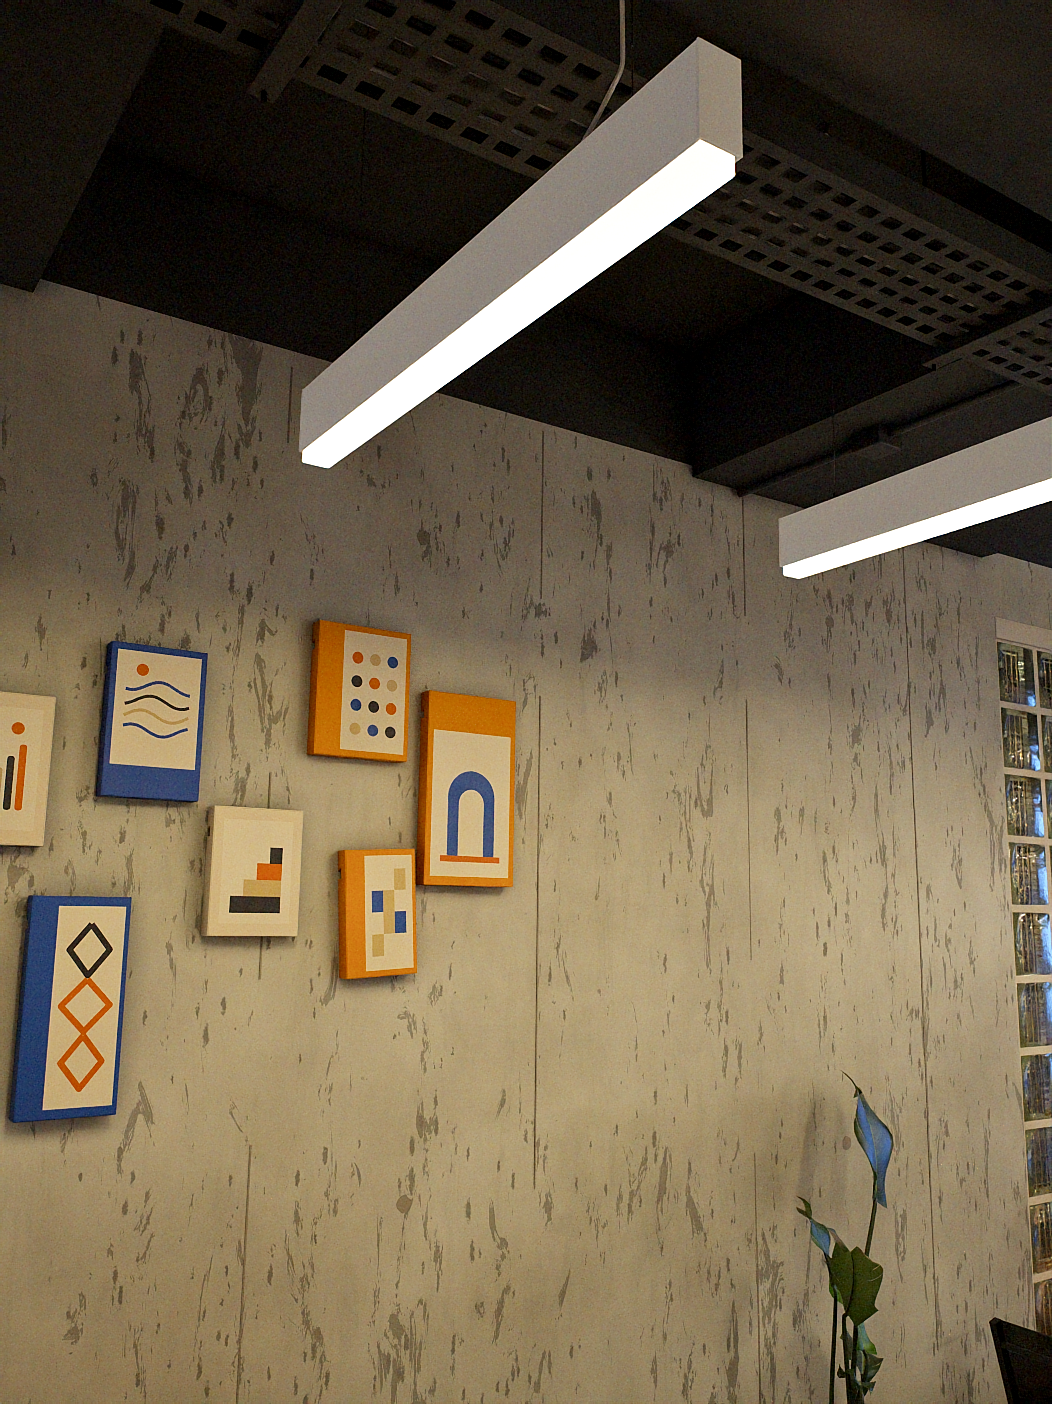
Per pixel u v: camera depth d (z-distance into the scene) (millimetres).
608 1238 2487
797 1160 2810
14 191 1798
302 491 2334
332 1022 2215
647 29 1897
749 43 1470
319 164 2254
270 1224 2099
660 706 2771
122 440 2148
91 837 2022
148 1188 1994
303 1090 2166
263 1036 2139
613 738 2680
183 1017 2065
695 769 2804
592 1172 2487
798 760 3001
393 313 1368
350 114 2110
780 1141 2789
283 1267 2101
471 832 2399
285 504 2310
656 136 968
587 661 2670
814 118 2102
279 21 1891
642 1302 2511
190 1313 2003
